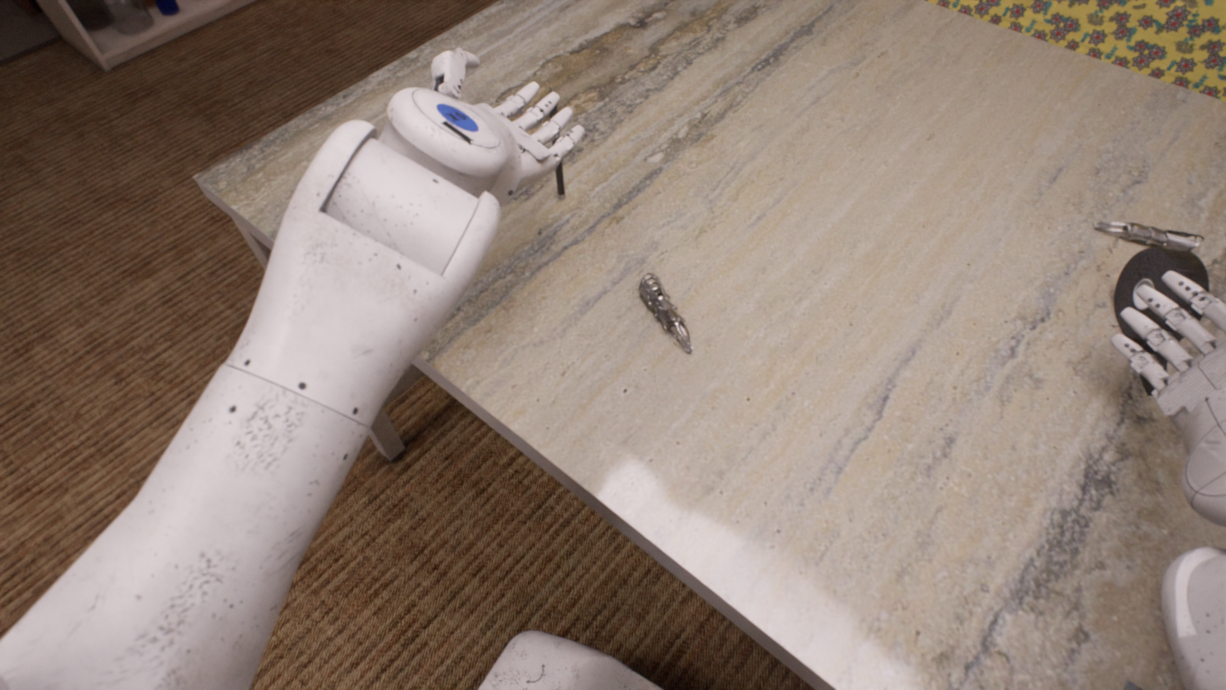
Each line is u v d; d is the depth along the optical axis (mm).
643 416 625
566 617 1227
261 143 862
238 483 314
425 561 1291
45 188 1920
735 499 577
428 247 369
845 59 943
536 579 1267
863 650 507
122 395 1519
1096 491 575
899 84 908
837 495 577
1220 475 378
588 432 616
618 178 812
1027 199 778
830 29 987
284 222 349
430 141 404
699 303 700
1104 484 579
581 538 1311
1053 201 775
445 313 374
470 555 1296
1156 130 842
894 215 767
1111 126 849
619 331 681
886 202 780
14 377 1553
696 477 589
